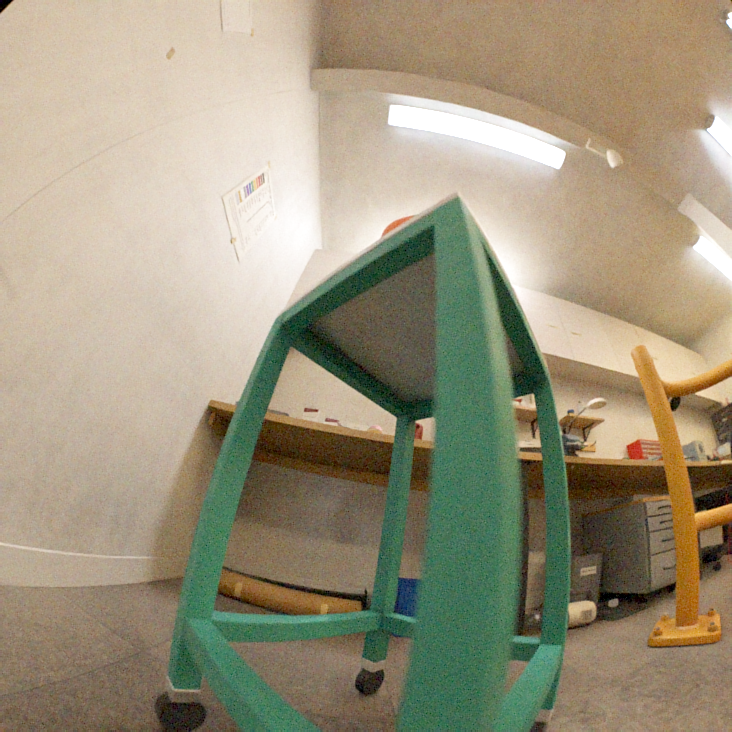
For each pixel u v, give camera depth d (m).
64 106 0.171
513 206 1.759
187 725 0.135
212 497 0.311
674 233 1.394
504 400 0.145
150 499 0.683
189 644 0.187
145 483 0.664
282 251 1.494
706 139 0.672
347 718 0.261
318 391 1.740
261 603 0.774
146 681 0.191
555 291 2.311
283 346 0.469
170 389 0.775
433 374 0.596
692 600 0.311
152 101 0.358
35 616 0.149
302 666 0.434
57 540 0.317
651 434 1.724
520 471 1.016
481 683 0.063
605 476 1.163
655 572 0.705
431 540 0.116
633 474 1.123
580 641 0.518
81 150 0.261
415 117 1.314
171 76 0.360
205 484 1.039
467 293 0.187
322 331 0.531
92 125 0.253
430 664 0.079
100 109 0.248
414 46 0.958
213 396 1.059
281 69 0.782
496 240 2.041
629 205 1.409
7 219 0.173
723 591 0.374
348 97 1.291
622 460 1.004
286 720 0.100
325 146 1.597
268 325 1.531
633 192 1.313
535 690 0.139
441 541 0.113
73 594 0.292
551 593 0.296
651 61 0.503
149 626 0.361
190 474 0.923
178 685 0.162
